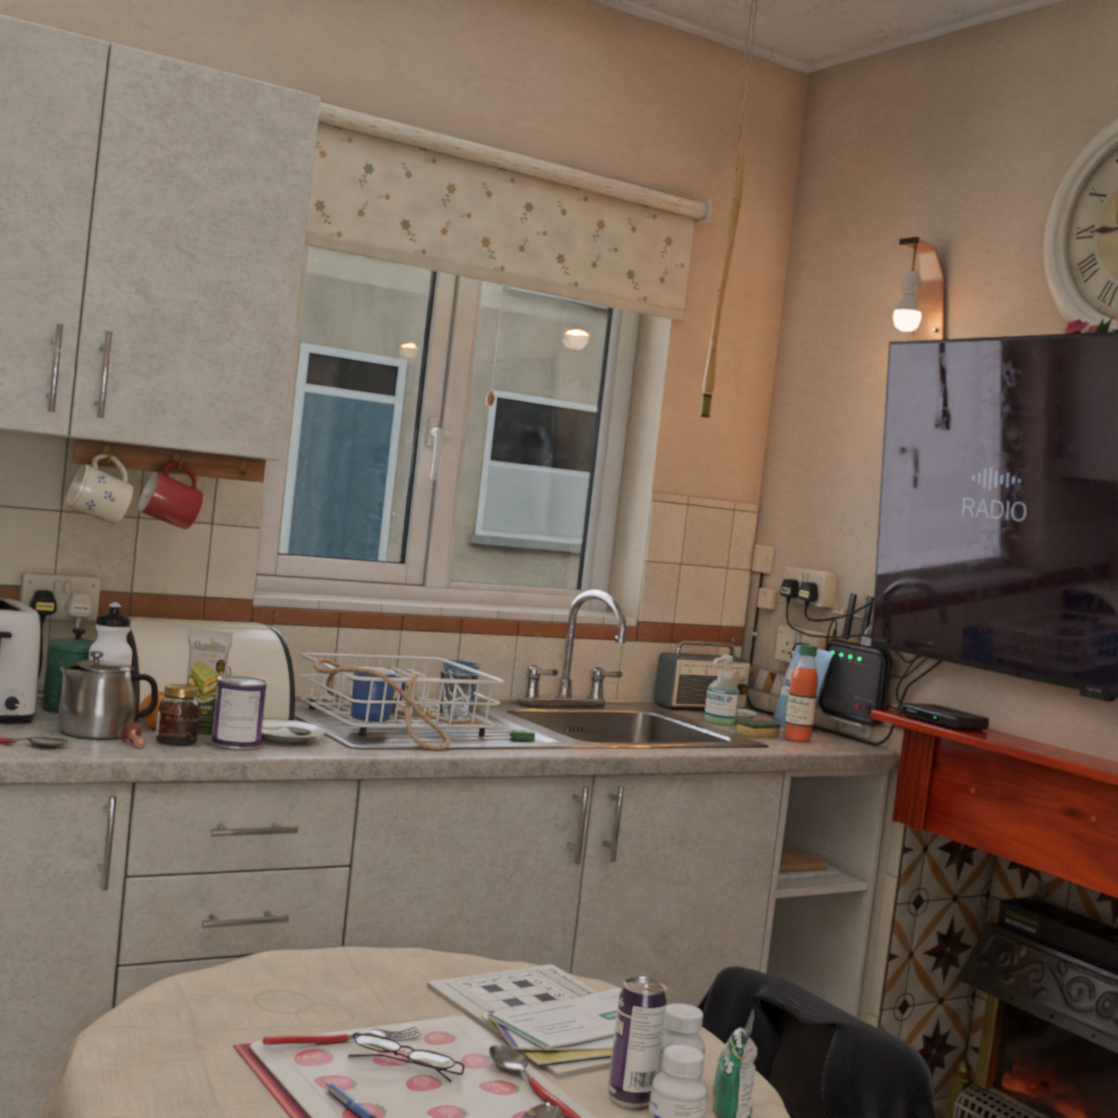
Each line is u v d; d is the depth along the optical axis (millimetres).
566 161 3157
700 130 3349
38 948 2128
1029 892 3131
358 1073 1455
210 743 2346
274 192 2492
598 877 2696
